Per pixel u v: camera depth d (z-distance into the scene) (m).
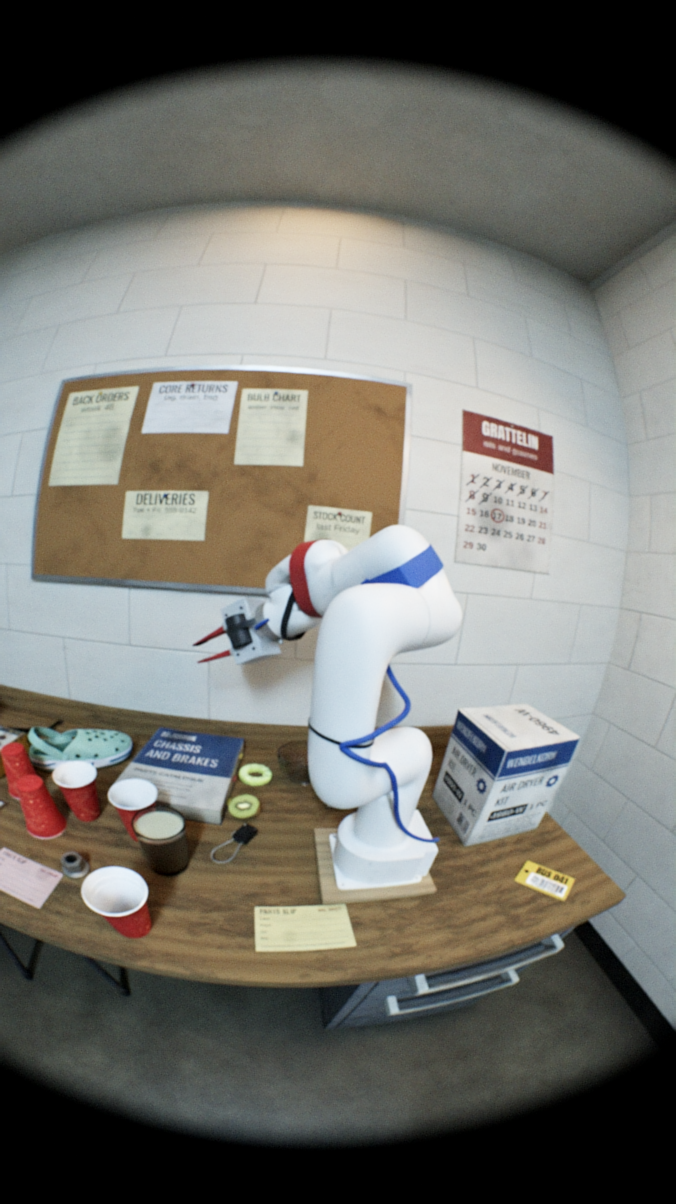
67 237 0.515
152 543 0.743
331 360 0.723
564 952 0.520
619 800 0.724
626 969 0.304
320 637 0.337
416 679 0.866
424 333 0.723
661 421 0.649
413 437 0.771
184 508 0.736
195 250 0.612
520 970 0.352
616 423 0.803
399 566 0.356
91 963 0.364
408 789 0.395
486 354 0.744
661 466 0.692
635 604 0.835
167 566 0.754
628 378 0.726
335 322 0.703
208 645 0.809
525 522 0.823
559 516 0.833
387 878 0.394
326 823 0.563
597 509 0.841
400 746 0.386
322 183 0.491
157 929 0.274
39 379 0.648
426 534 0.811
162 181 0.400
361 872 0.397
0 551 0.719
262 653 0.588
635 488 0.814
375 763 0.313
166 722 0.800
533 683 0.905
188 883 0.374
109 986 0.387
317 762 0.336
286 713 0.852
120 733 0.708
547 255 0.637
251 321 0.685
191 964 0.228
